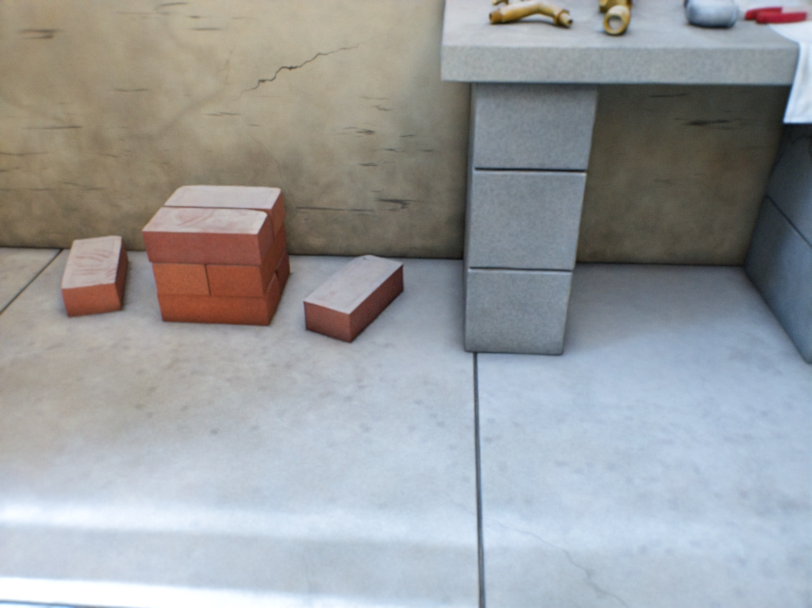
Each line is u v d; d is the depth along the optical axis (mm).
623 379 1400
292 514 1125
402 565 1044
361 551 1065
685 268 1762
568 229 1310
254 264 1485
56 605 1001
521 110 1199
